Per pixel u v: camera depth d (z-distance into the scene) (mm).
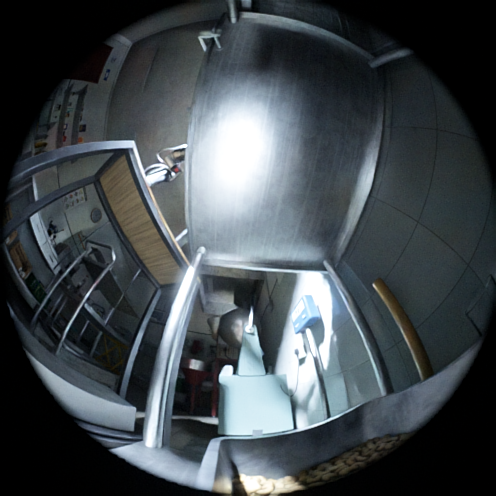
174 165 538
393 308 184
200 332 2445
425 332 120
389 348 215
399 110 148
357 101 237
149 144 1596
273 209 477
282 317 1204
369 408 62
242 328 1025
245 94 267
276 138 350
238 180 421
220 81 233
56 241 731
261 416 412
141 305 2551
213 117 305
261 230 520
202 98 263
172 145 1681
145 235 545
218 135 339
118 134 1321
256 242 548
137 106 1121
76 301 341
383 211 346
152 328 2194
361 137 318
